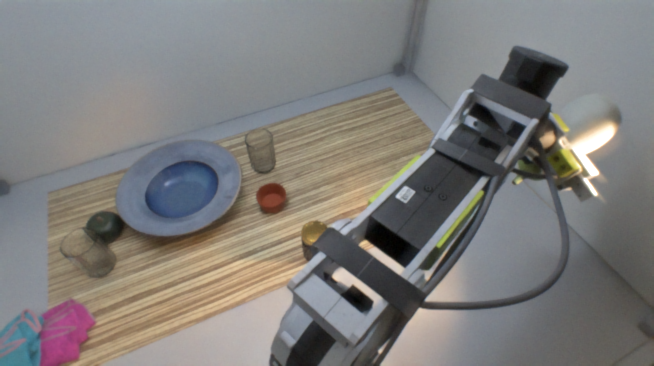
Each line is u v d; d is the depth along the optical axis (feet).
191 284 2.488
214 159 2.971
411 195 1.098
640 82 2.025
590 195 1.570
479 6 2.861
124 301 2.415
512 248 2.658
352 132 3.394
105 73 2.708
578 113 1.770
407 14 3.503
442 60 3.467
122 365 2.178
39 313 2.367
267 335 2.286
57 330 2.200
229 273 2.538
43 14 2.293
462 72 3.277
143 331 2.298
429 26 3.474
